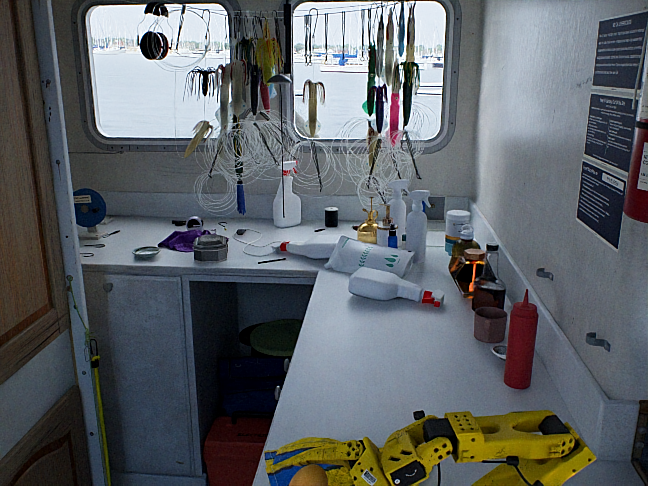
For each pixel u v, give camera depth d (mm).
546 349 1304
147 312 2040
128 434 2183
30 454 1606
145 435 2177
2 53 1450
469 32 2335
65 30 2477
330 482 867
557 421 665
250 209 2599
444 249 2164
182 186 2615
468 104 2410
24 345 1568
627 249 935
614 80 994
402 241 2100
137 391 2130
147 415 2153
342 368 1312
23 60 1537
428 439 648
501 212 1892
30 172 1585
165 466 2207
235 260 2047
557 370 1222
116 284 2022
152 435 2175
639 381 970
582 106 1154
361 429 1091
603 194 1032
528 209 1552
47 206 1662
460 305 1657
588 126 1114
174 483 2230
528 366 1211
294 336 2481
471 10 2313
